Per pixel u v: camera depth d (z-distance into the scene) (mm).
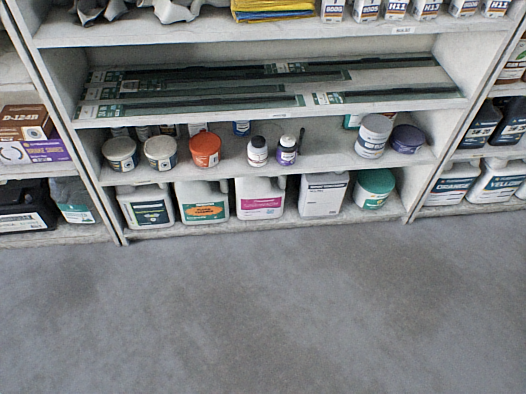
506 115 1250
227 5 959
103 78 1183
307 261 1512
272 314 1366
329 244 1566
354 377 1230
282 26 911
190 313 1364
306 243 1568
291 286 1439
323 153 1335
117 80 1177
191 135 1347
